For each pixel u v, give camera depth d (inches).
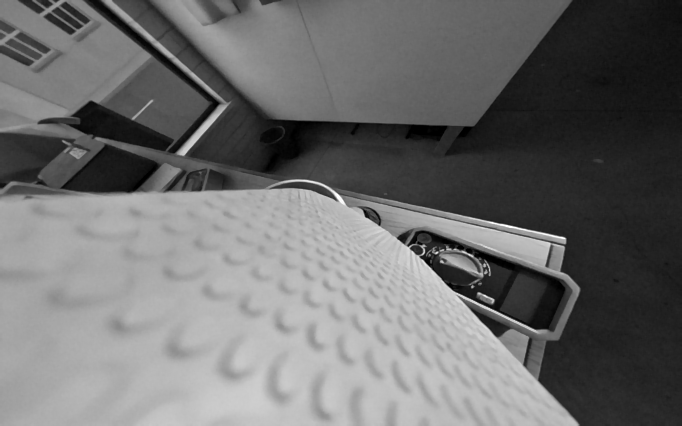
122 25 28.46
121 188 15.28
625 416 22.53
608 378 24.07
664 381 22.72
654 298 25.67
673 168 30.81
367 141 54.43
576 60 44.61
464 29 19.27
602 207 31.52
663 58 38.64
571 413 23.81
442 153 43.57
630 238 28.89
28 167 17.36
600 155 34.81
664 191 29.96
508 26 17.98
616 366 24.27
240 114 47.72
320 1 20.83
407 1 18.50
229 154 49.67
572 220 32.03
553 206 33.72
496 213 36.09
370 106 34.99
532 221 33.75
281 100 42.18
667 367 23.06
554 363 25.98
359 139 55.77
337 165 54.10
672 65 37.54
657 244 27.73
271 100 43.45
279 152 56.14
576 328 26.71
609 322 26.00
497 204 36.71
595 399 23.70
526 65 48.44
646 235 28.49
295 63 30.54
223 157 48.54
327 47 26.00
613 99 38.28
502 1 16.49
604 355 24.94
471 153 42.89
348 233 2.05
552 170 36.24
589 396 23.93
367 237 2.53
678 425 21.25
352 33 23.12
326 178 53.31
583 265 29.25
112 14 27.32
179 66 35.22
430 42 21.41
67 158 15.02
